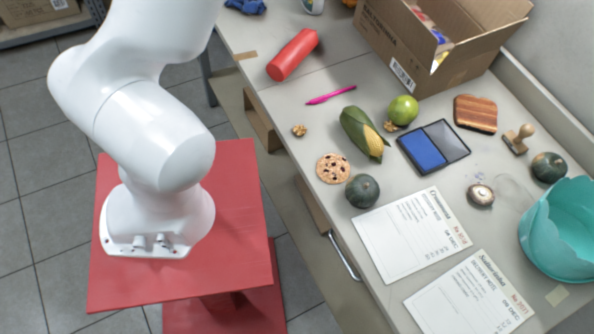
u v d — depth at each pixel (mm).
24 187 1748
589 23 821
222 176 863
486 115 977
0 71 2053
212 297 1286
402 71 997
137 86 486
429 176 891
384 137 935
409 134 928
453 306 749
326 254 1484
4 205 1700
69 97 488
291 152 898
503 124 983
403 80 1008
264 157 1671
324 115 953
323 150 903
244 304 1567
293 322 1560
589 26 823
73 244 1641
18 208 1698
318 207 1529
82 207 1724
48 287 1550
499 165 921
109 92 474
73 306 1523
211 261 769
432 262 789
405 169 896
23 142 1858
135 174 478
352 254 789
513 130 977
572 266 726
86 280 1574
